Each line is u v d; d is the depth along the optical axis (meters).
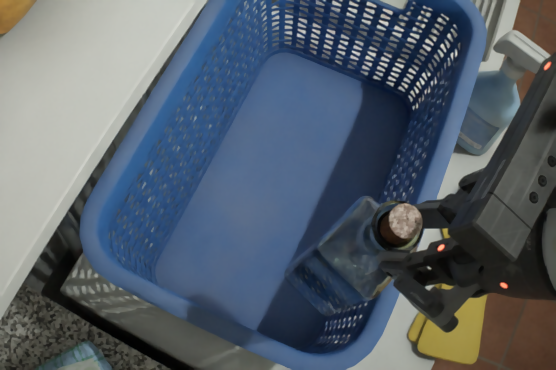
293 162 0.983
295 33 1.029
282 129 1.009
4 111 0.380
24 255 0.339
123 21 0.408
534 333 1.642
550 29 2.125
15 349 0.812
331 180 0.969
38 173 0.361
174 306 0.648
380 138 0.999
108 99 0.383
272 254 0.919
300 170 0.977
